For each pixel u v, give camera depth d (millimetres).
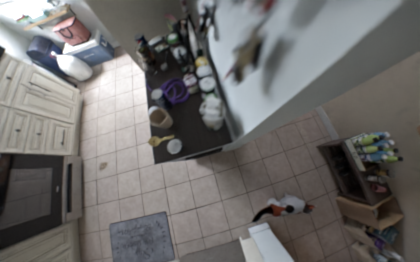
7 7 1064
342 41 74
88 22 1507
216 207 1158
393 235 740
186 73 647
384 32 62
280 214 900
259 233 984
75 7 1303
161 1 626
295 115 303
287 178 1201
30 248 718
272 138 1338
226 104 552
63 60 1406
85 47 1541
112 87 1685
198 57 545
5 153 729
